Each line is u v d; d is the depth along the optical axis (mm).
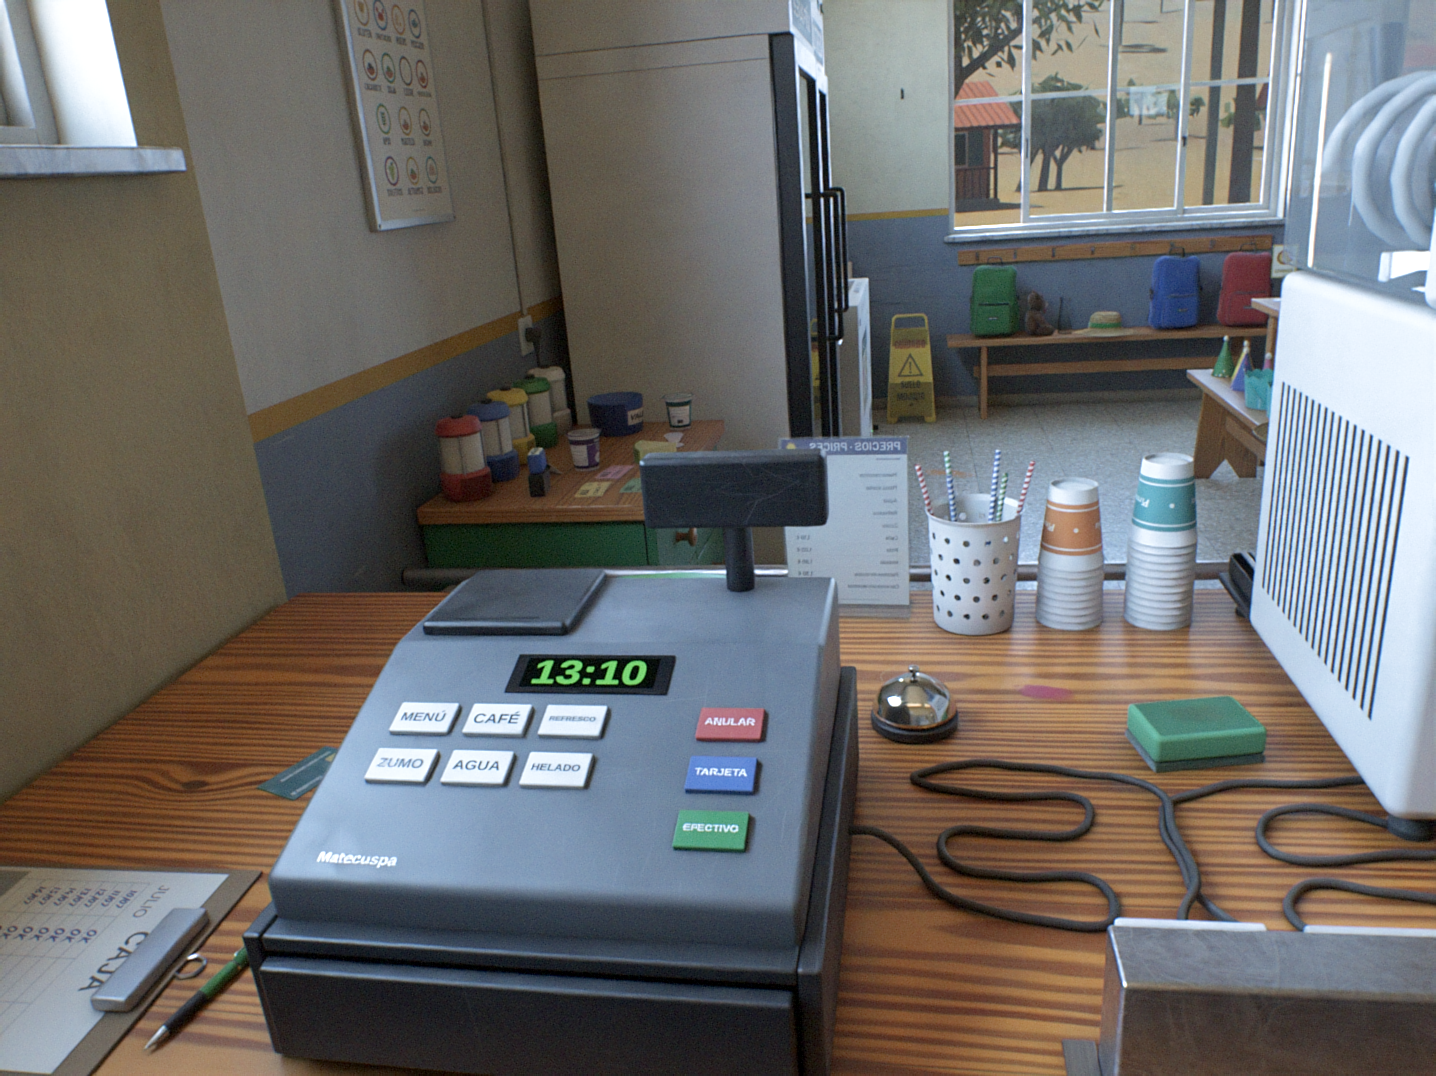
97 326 1169
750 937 607
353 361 1712
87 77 1210
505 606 850
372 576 1766
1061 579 1200
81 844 936
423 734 739
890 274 6194
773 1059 596
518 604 852
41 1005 737
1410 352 736
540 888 625
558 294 2709
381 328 1804
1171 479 1147
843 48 5827
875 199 6068
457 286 2108
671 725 719
